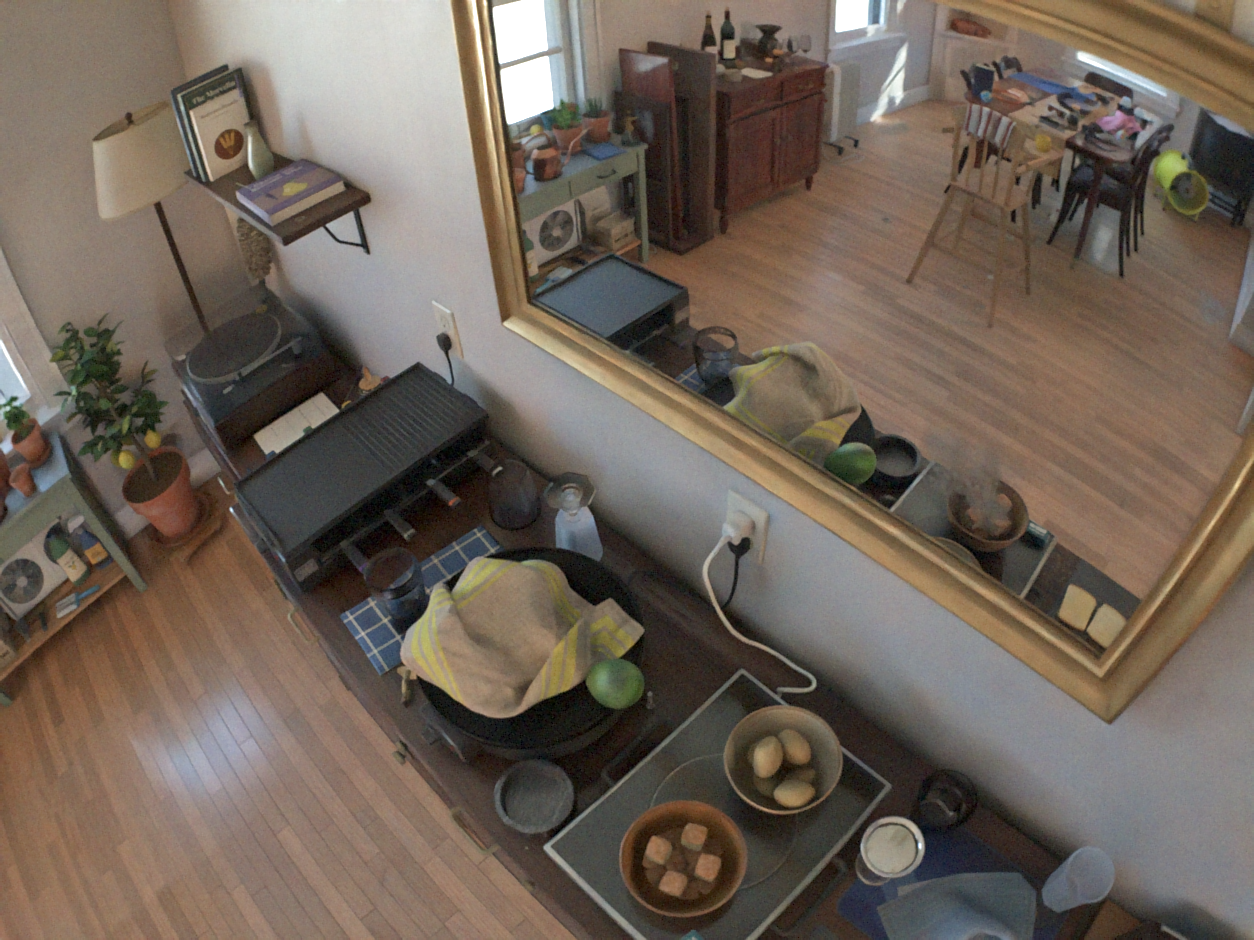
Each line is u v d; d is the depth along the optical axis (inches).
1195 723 24.70
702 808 35.08
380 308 64.19
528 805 39.09
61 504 77.46
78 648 87.64
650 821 35.20
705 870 32.66
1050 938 31.75
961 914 32.42
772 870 34.83
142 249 81.49
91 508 82.19
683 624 46.82
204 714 81.45
